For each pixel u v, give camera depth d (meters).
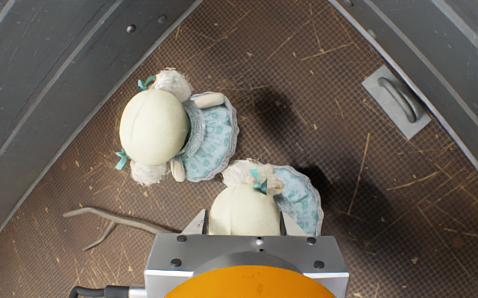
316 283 0.157
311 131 0.405
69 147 0.543
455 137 0.348
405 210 0.364
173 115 0.317
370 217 0.378
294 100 0.413
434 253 0.351
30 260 0.577
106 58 0.452
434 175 0.354
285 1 0.419
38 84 0.412
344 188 0.389
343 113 0.392
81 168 0.531
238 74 0.439
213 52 0.453
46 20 0.346
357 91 0.386
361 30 0.387
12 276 0.599
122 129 0.320
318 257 0.212
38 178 0.572
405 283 0.361
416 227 0.359
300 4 0.412
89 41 0.410
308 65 0.407
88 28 0.396
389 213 0.371
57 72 0.420
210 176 0.410
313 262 0.207
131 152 0.320
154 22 0.451
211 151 0.390
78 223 0.532
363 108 0.384
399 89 0.367
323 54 0.401
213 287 0.146
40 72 0.399
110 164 0.510
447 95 0.277
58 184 0.551
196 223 0.274
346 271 0.199
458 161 0.345
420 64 0.285
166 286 0.198
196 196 0.456
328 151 0.397
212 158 0.393
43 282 0.564
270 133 0.422
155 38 0.478
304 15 0.410
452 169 0.347
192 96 0.424
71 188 0.539
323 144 0.399
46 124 0.480
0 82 0.369
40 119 0.464
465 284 0.337
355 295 0.381
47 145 0.519
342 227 0.389
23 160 0.509
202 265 0.192
